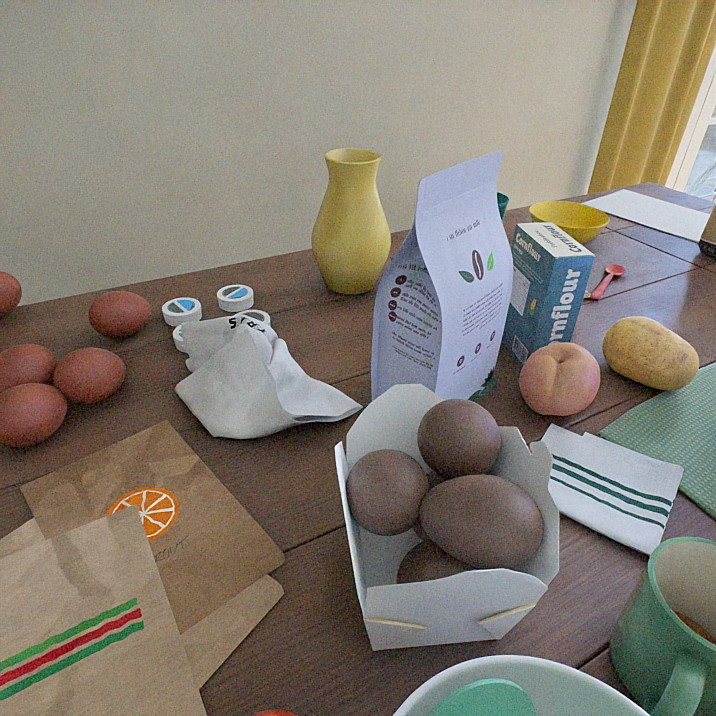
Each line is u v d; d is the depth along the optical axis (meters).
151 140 1.103
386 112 1.327
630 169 1.698
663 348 0.589
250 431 0.528
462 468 0.371
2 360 0.545
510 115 1.518
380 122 1.333
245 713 0.340
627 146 1.668
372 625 0.336
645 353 0.596
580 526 0.464
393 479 0.350
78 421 0.558
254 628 0.384
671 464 0.511
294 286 0.814
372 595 0.315
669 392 0.615
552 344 0.625
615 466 0.517
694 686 0.281
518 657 0.253
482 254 0.503
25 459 0.512
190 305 0.723
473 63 1.375
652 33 1.494
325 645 0.376
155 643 0.369
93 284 1.196
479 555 0.324
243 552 0.431
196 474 0.499
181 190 1.184
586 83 1.594
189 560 0.424
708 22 1.488
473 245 0.495
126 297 0.662
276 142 1.232
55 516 0.455
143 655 0.363
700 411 0.589
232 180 1.228
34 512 0.459
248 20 1.077
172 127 1.110
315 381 0.617
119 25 0.980
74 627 0.378
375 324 0.531
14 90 0.955
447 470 0.376
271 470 0.508
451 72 1.358
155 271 1.250
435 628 0.355
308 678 0.358
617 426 0.566
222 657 0.365
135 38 1.002
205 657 0.365
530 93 1.513
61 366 0.542
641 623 0.328
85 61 0.983
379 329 0.540
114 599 0.395
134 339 0.685
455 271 0.475
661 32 1.496
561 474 0.507
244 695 0.348
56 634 0.374
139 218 1.171
